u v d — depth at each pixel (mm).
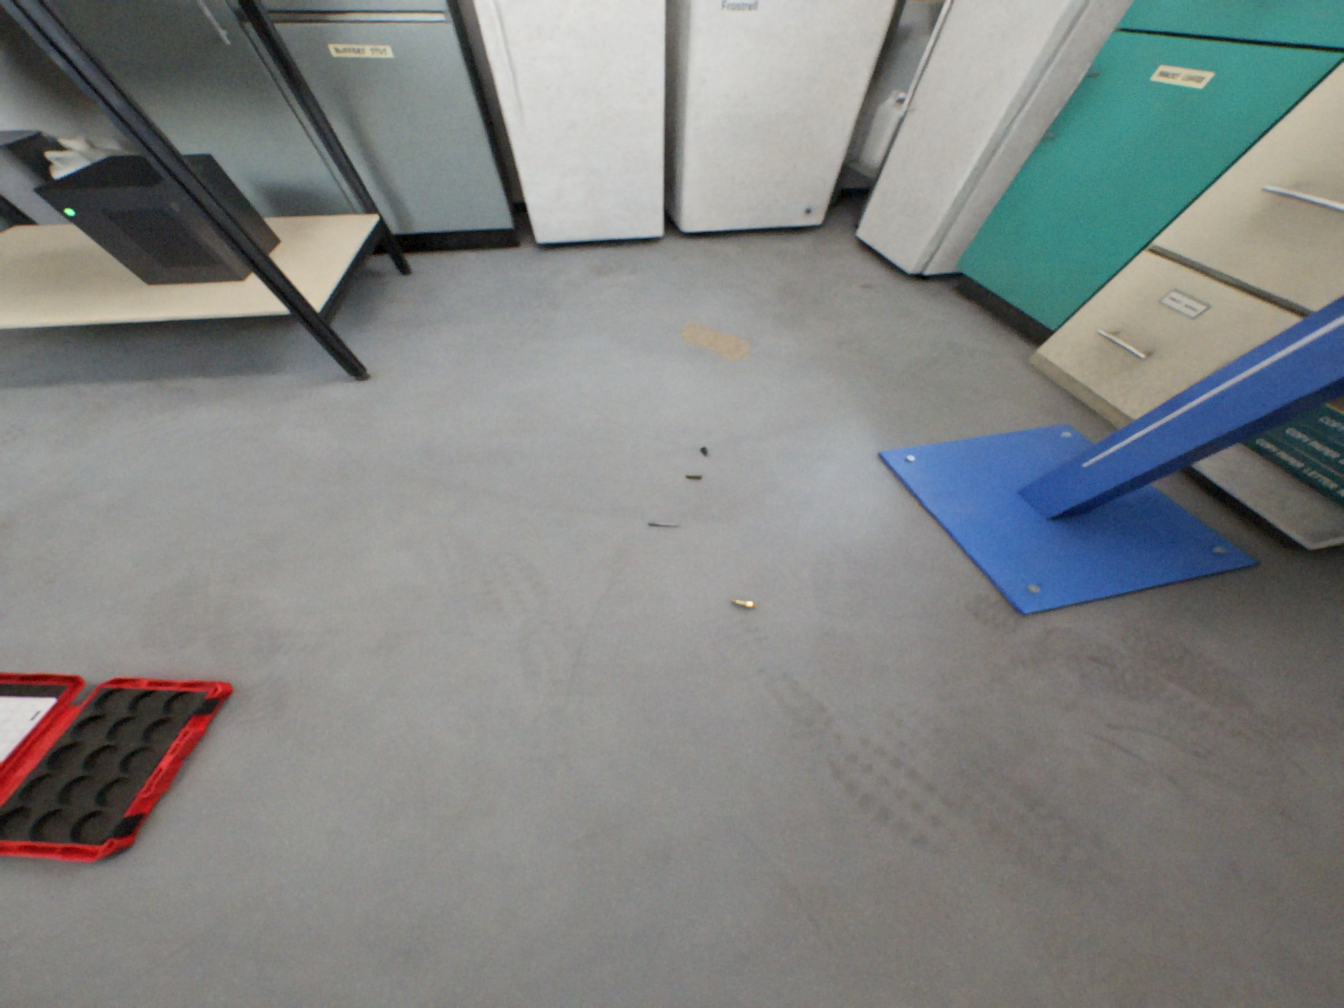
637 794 600
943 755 633
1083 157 1072
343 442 1043
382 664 710
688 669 709
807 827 578
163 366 1237
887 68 1769
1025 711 672
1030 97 1121
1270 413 571
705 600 787
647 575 819
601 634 745
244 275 1107
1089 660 722
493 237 1742
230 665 708
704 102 1422
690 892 537
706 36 1281
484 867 550
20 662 708
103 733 622
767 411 1128
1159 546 854
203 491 943
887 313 1460
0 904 526
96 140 1501
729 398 1162
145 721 633
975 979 492
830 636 746
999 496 934
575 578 814
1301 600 795
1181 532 876
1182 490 964
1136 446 714
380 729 650
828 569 830
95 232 966
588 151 1465
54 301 1033
